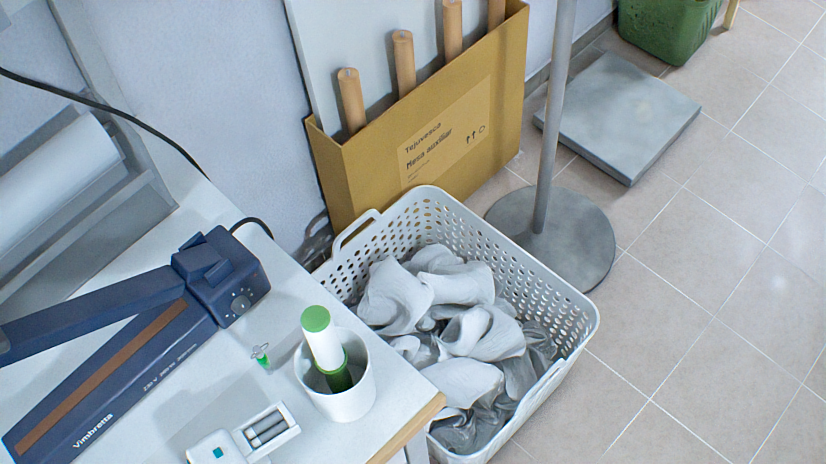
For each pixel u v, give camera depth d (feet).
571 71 8.235
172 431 3.050
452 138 6.335
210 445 2.691
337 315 3.338
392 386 3.132
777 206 7.057
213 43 4.351
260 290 3.317
